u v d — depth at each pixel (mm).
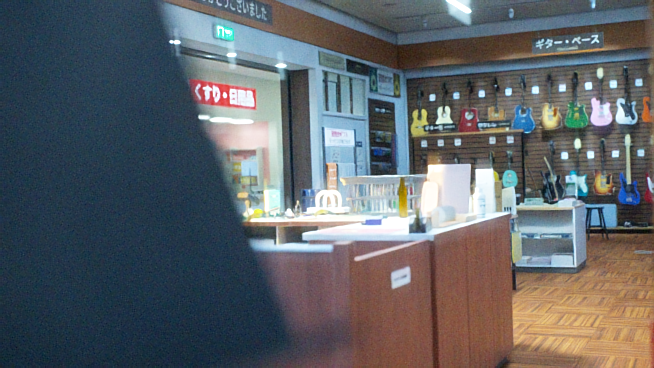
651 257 9861
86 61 544
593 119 13506
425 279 3463
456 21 13868
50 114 499
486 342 4303
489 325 4371
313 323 2747
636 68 13366
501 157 11483
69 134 503
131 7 607
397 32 14778
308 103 11762
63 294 446
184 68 622
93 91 536
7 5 514
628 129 13441
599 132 13638
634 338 5395
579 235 8920
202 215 560
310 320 2752
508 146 11437
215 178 589
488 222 4406
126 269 488
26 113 485
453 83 14704
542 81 14035
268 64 11138
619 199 13358
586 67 13705
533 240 9225
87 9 569
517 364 4799
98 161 511
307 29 11439
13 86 487
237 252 570
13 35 506
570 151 13848
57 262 453
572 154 13835
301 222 4800
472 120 14359
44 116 495
